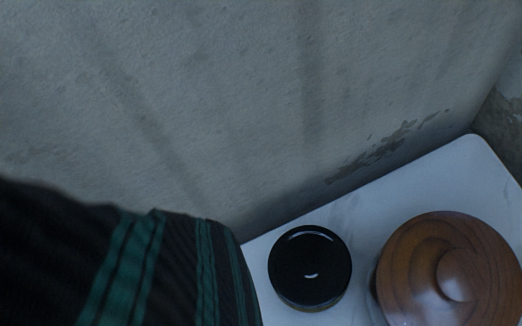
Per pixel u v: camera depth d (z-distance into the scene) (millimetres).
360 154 490
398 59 352
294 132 379
